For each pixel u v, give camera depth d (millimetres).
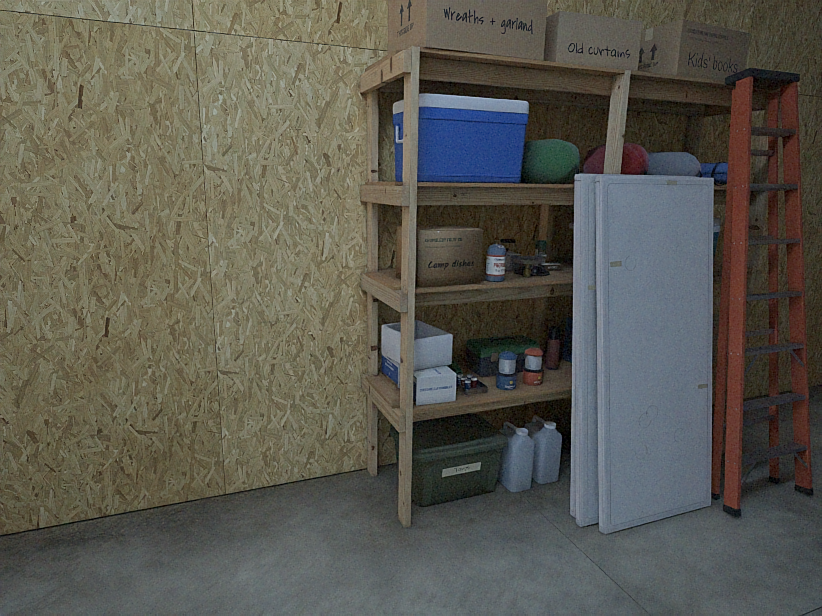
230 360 2966
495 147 2692
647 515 2912
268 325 3000
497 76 2588
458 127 2595
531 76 2652
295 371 3116
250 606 2318
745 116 2883
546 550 2698
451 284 2686
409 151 2425
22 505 2744
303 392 3162
